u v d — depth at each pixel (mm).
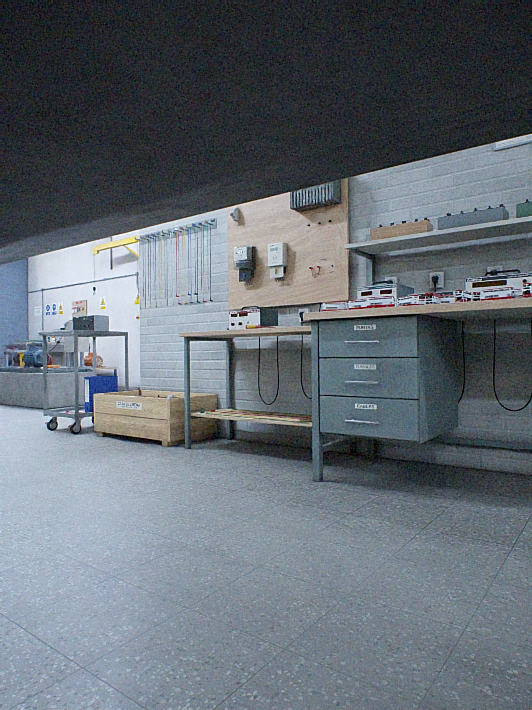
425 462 2851
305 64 161
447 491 2259
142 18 137
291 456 3082
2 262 543
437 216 2797
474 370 2685
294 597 1290
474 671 973
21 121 197
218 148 226
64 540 1704
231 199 333
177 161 241
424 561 1502
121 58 156
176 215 370
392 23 140
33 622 1173
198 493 2278
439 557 1529
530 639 1079
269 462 2918
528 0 131
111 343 8891
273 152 232
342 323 2365
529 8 134
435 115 196
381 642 1081
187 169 252
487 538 1678
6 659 1027
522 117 219
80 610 1230
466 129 231
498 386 2612
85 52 152
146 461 2978
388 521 1867
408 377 2172
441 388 2417
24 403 6256
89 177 261
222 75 167
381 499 2151
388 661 1012
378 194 3011
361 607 1234
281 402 3458
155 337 4246
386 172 2978
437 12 136
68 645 1079
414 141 244
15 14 134
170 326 4131
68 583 1379
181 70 163
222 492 2291
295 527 1816
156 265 4231
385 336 2234
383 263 2996
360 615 1195
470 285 2314
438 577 1392
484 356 2653
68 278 9710
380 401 2251
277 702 895
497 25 141
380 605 1242
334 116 197
